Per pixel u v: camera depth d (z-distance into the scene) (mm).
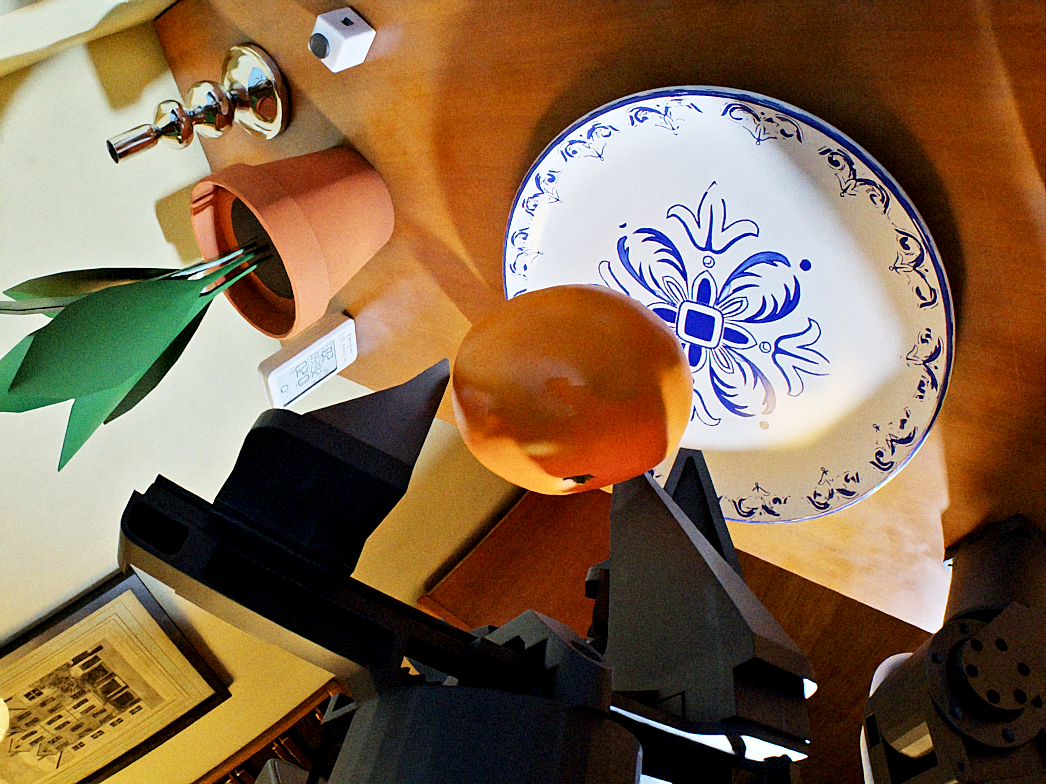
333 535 98
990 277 111
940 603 157
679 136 217
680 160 225
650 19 206
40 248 623
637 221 265
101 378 338
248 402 818
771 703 70
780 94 170
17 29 392
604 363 109
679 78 211
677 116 210
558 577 1045
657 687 94
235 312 774
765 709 69
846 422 192
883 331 161
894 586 186
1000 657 83
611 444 111
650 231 261
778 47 160
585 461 117
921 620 170
